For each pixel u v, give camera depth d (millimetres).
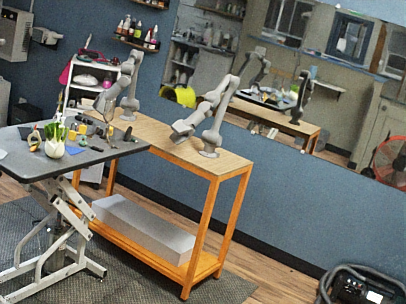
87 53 3865
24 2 4569
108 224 3234
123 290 2849
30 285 2519
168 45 3823
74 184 3252
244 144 3639
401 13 2920
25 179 1971
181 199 4000
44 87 4591
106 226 3225
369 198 3231
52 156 2225
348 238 3349
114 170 3562
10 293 2528
